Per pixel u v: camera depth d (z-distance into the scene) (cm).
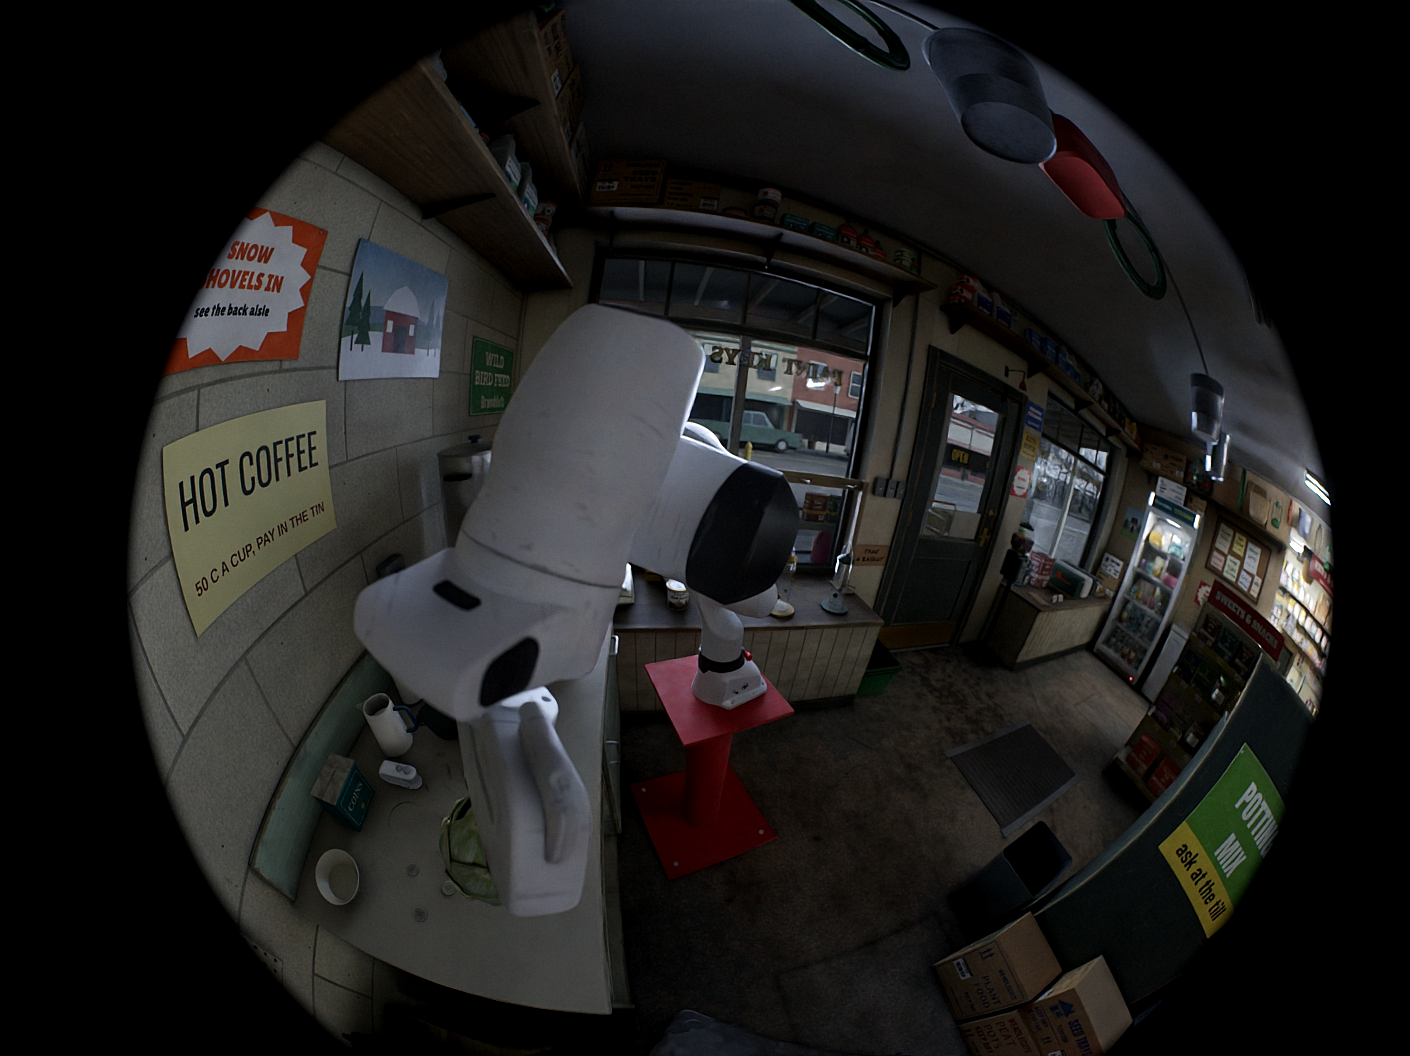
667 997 65.0
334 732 39.2
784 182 110.8
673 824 130.8
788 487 23.6
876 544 223.1
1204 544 156.8
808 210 127.2
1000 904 71.5
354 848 27.1
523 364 139.3
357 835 29.5
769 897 105.2
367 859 27.1
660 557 22.8
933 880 106.4
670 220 112.8
